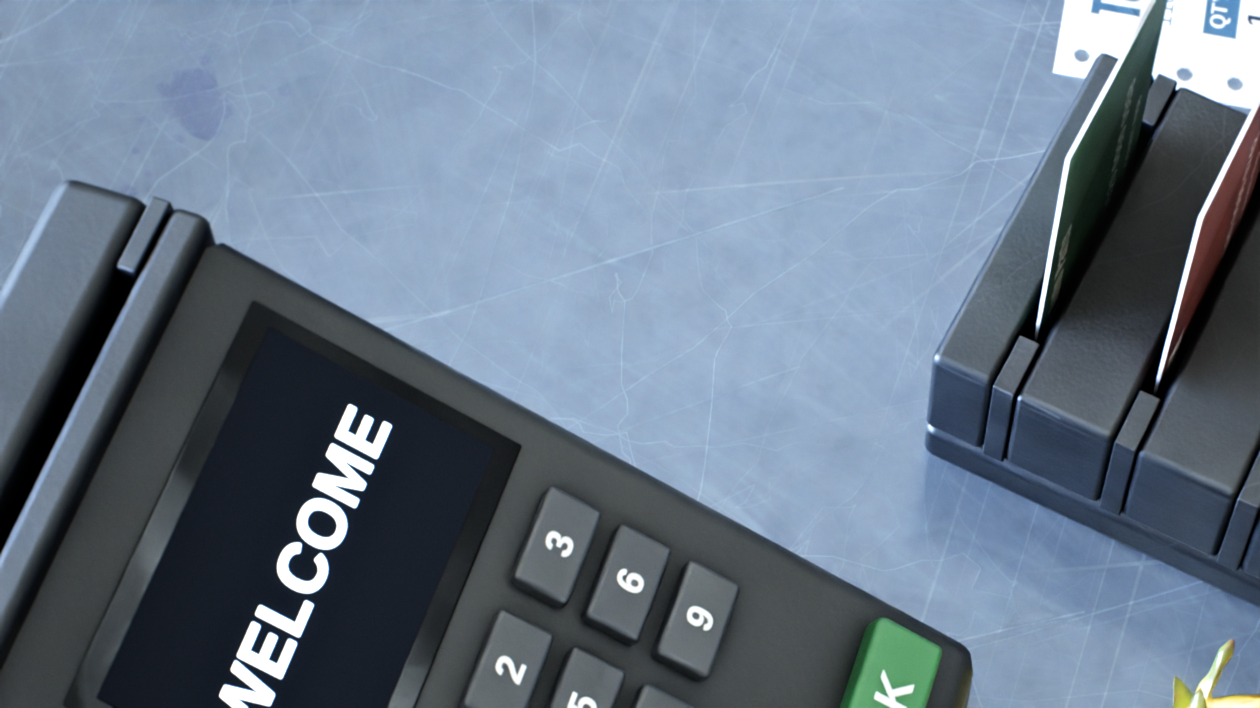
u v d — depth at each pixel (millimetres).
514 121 609
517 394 576
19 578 362
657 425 574
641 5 626
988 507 569
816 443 574
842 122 614
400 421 399
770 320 588
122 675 367
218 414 386
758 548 422
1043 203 558
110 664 367
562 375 578
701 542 418
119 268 387
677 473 569
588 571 407
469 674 393
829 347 585
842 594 427
